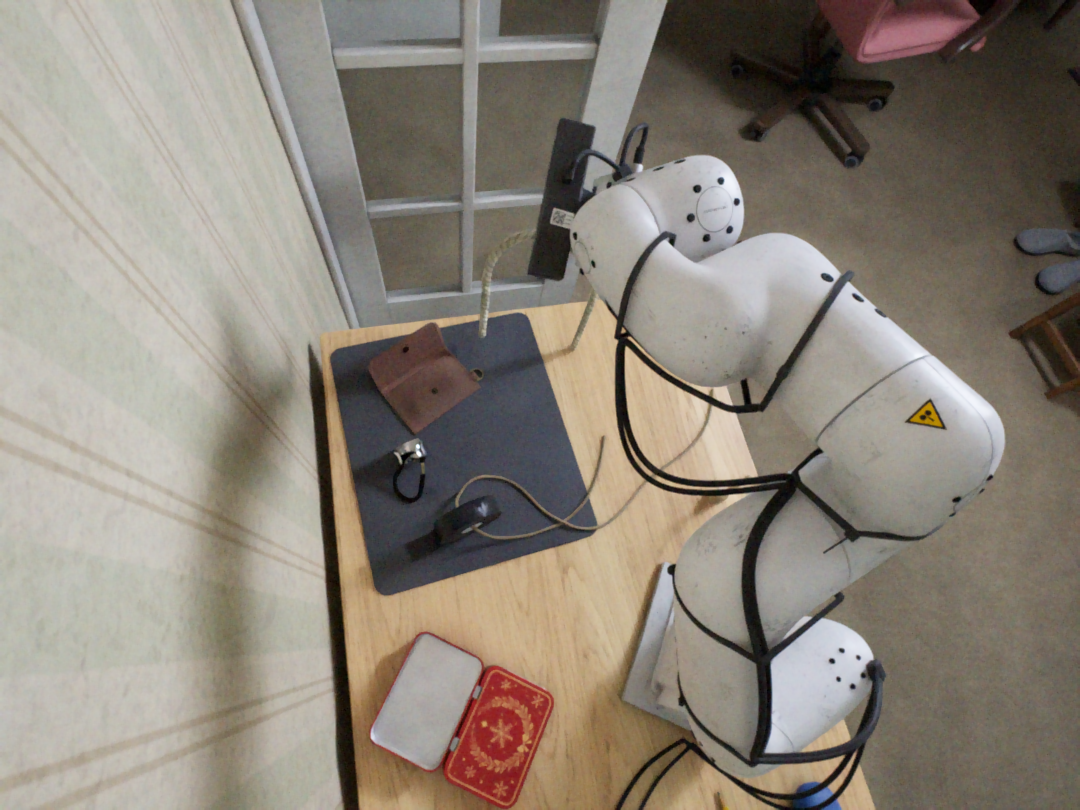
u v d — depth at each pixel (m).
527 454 0.818
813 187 2.115
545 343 0.891
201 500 0.395
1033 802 1.417
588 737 0.695
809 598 0.342
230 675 0.399
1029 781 1.434
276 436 0.610
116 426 0.302
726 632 0.347
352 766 0.734
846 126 2.106
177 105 0.464
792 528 0.346
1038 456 1.790
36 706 0.217
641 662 0.721
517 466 0.810
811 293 0.334
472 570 0.750
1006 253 2.099
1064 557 1.672
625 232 0.371
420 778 0.660
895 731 1.443
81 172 0.305
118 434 0.303
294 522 0.631
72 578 0.249
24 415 0.234
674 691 0.663
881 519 0.331
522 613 0.739
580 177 0.461
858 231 2.059
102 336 0.301
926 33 1.763
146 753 0.284
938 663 1.518
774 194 2.080
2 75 0.253
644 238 0.365
